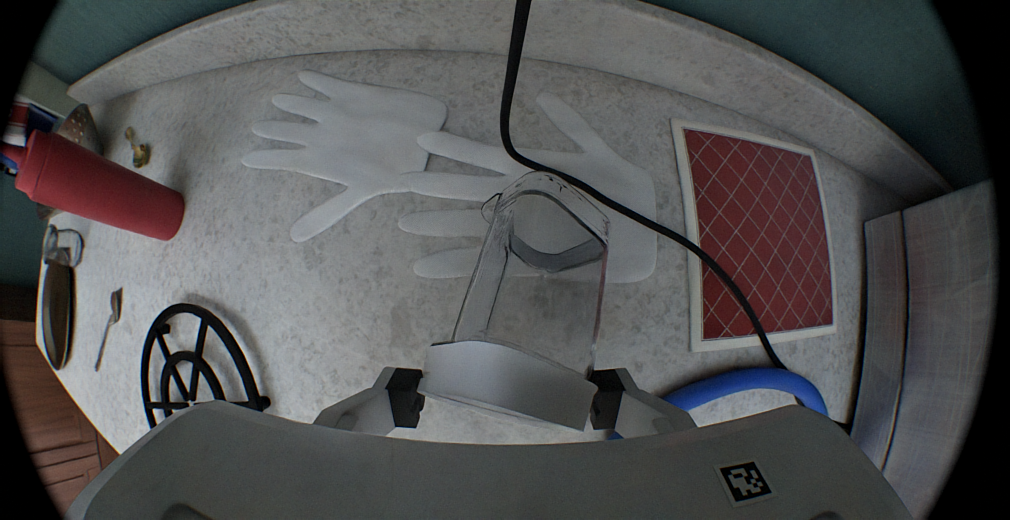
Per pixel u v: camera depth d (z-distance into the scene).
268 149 0.233
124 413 0.197
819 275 0.201
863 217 0.214
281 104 0.240
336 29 0.220
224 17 0.189
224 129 0.244
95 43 0.173
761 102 0.206
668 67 0.211
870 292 0.184
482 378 0.083
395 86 0.242
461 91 0.239
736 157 0.220
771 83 0.182
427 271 0.212
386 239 0.220
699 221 0.212
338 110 0.235
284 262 0.220
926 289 0.117
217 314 0.214
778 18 0.145
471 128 0.233
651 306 0.209
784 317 0.197
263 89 0.249
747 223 0.210
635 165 0.223
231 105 0.249
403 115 0.231
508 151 0.209
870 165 0.202
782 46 0.167
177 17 0.193
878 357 0.160
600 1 0.172
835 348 0.195
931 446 0.073
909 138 0.157
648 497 0.051
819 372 0.192
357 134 0.231
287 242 0.222
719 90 0.214
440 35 0.226
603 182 0.219
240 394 0.203
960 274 0.082
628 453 0.064
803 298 0.199
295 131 0.234
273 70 0.253
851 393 0.185
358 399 0.096
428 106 0.232
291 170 0.230
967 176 0.120
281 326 0.212
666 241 0.216
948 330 0.088
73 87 0.215
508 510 0.052
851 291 0.202
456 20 0.208
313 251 0.221
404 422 0.108
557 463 0.063
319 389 0.204
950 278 0.092
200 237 0.226
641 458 0.062
